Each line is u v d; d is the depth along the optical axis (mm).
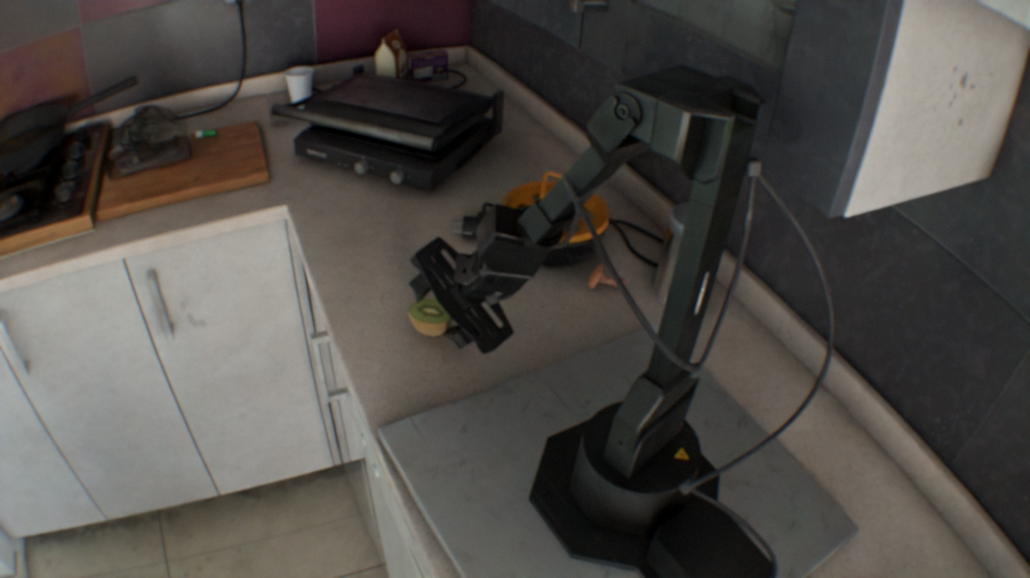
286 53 1546
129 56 1347
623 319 944
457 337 823
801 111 431
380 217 1124
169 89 1453
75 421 1212
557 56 1350
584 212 524
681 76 455
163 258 1108
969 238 592
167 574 1422
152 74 1407
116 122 1413
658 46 563
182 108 1483
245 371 1351
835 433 777
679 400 613
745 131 423
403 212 1139
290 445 1547
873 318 760
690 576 550
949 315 640
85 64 1297
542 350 887
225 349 1294
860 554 628
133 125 1382
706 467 707
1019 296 537
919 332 689
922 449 688
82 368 1150
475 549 628
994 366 583
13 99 1237
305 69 1474
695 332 547
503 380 840
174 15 1344
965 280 609
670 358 507
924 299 674
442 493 681
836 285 813
